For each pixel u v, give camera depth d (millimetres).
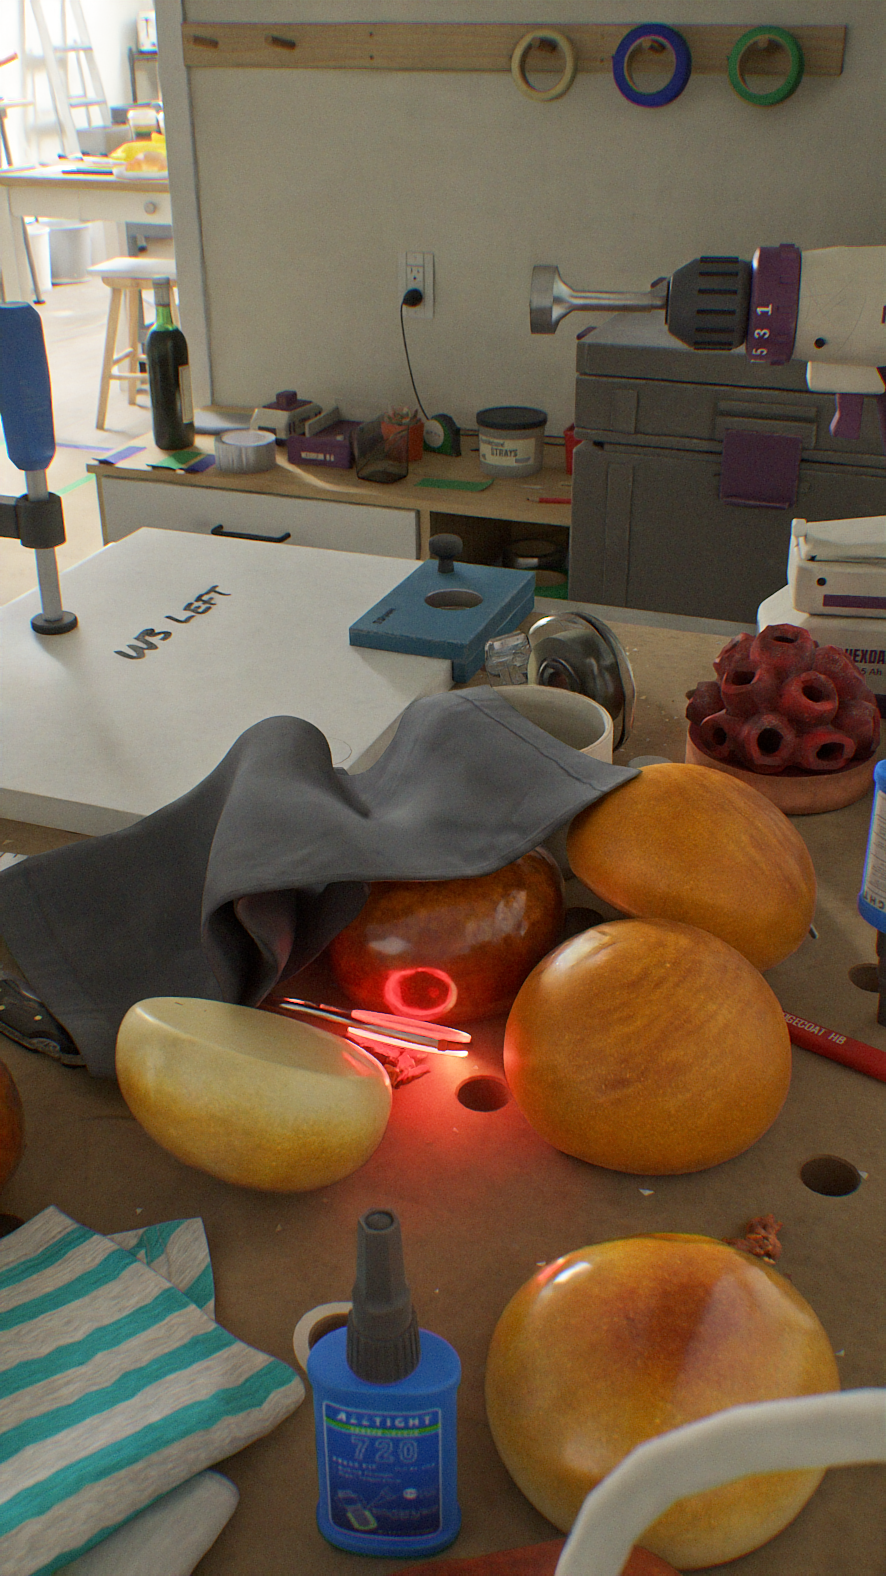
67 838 756
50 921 664
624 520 1514
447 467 2657
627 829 604
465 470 2640
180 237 2917
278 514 2598
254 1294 494
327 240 2830
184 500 2652
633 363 1447
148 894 678
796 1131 562
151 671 891
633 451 1484
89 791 761
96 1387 438
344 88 2697
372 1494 401
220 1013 544
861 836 752
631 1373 409
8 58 5999
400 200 2749
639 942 549
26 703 853
